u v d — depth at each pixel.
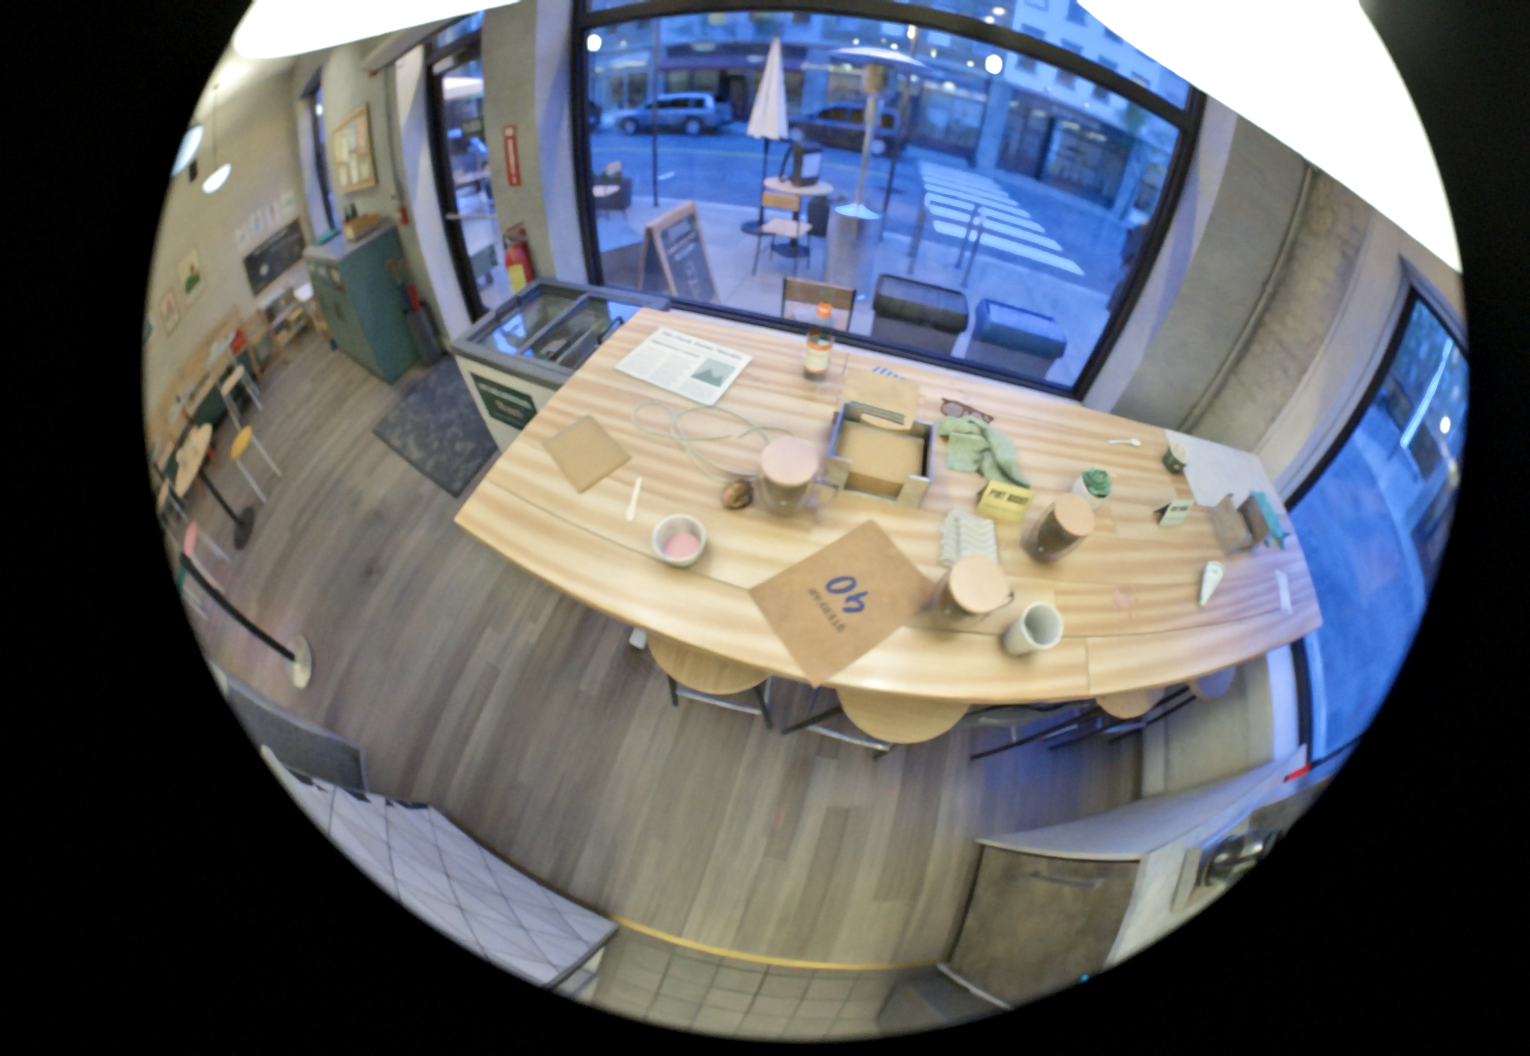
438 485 1.567
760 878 0.595
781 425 0.837
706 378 0.915
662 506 0.652
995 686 0.448
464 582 1.242
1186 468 0.825
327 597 0.798
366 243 1.541
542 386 1.162
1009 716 0.699
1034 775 0.881
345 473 1.372
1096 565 0.610
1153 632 0.479
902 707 0.649
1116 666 0.441
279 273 1.781
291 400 1.545
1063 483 0.774
